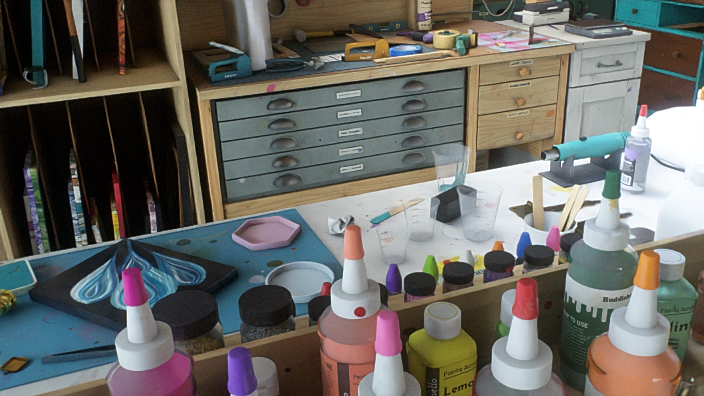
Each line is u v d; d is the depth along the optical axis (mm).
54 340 955
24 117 2712
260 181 2441
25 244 2502
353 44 2478
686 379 574
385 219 1284
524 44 2686
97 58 2604
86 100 2774
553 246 893
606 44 2745
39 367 899
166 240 1235
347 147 2519
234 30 2336
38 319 1007
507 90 2679
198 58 2581
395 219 1284
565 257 804
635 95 2922
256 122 2355
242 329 666
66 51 2681
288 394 535
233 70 2320
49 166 2612
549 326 616
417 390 356
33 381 872
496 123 2717
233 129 2334
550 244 894
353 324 468
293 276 1090
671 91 4159
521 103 2689
